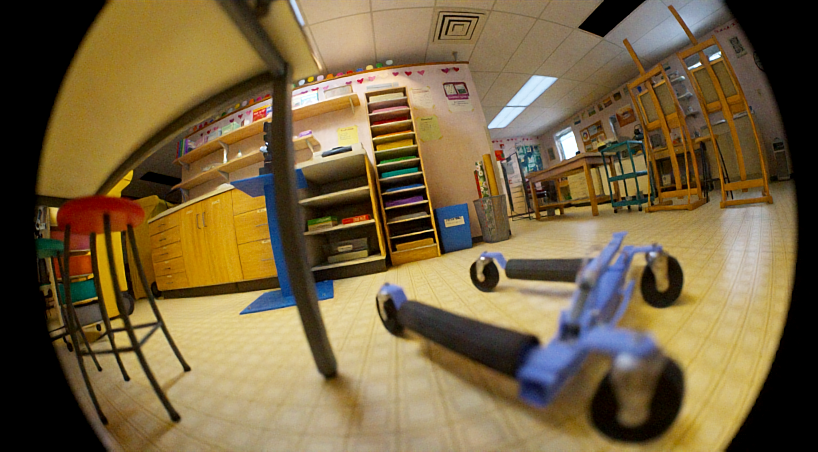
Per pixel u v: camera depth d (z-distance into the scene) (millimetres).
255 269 1543
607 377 150
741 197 528
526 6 1521
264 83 413
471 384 342
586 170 2286
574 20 1582
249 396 321
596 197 2298
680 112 956
